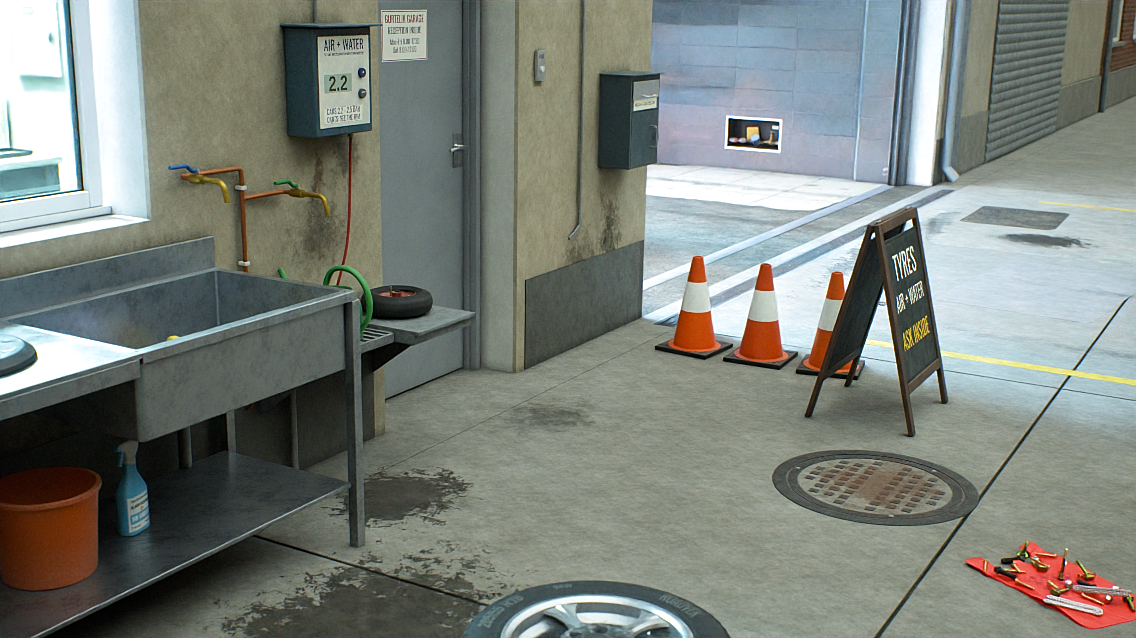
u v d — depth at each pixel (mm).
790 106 12250
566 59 5857
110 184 3953
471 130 5640
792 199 10868
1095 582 3848
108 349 3175
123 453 3520
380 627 3523
